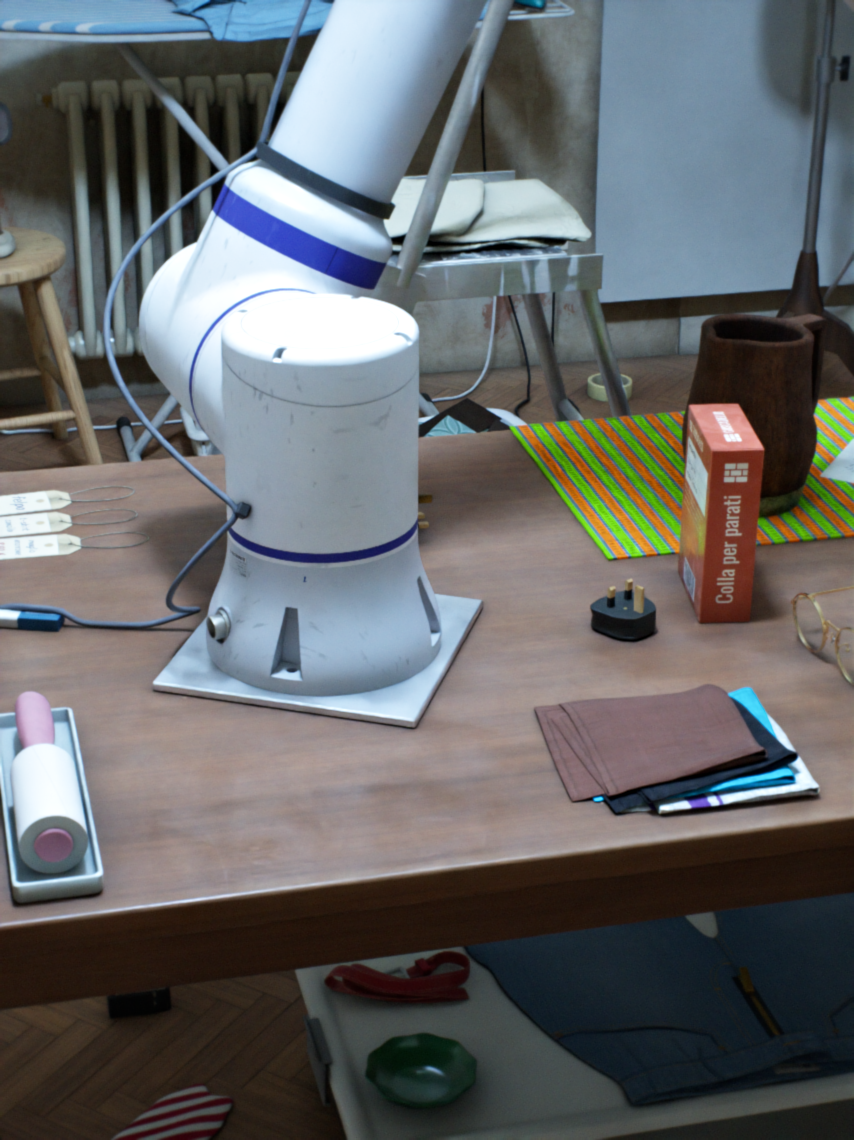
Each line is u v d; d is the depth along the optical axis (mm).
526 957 2388
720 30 4368
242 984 2612
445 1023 2297
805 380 2013
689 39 4361
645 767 1602
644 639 1828
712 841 1553
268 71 4208
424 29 1758
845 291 4724
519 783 1612
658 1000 2318
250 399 1647
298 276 1785
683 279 4545
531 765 1636
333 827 1554
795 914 2468
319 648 1703
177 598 1892
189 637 1824
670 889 1639
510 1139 2125
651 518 2052
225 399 1683
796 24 4401
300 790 1600
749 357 1983
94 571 1941
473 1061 2204
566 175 4450
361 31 1760
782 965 2386
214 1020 2548
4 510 2061
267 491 1671
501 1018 2305
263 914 1486
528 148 4405
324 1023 2289
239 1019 2550
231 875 1497
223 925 1482
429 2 1751
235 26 3565
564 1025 2281
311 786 1606
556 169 4439
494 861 1516
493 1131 2134
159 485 2121
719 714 1668
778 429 2007
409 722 1684
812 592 1914
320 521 1671
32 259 3791
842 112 4506
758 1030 2277
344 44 1768
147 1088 2434
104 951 1539
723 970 2377
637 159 4442
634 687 1750
